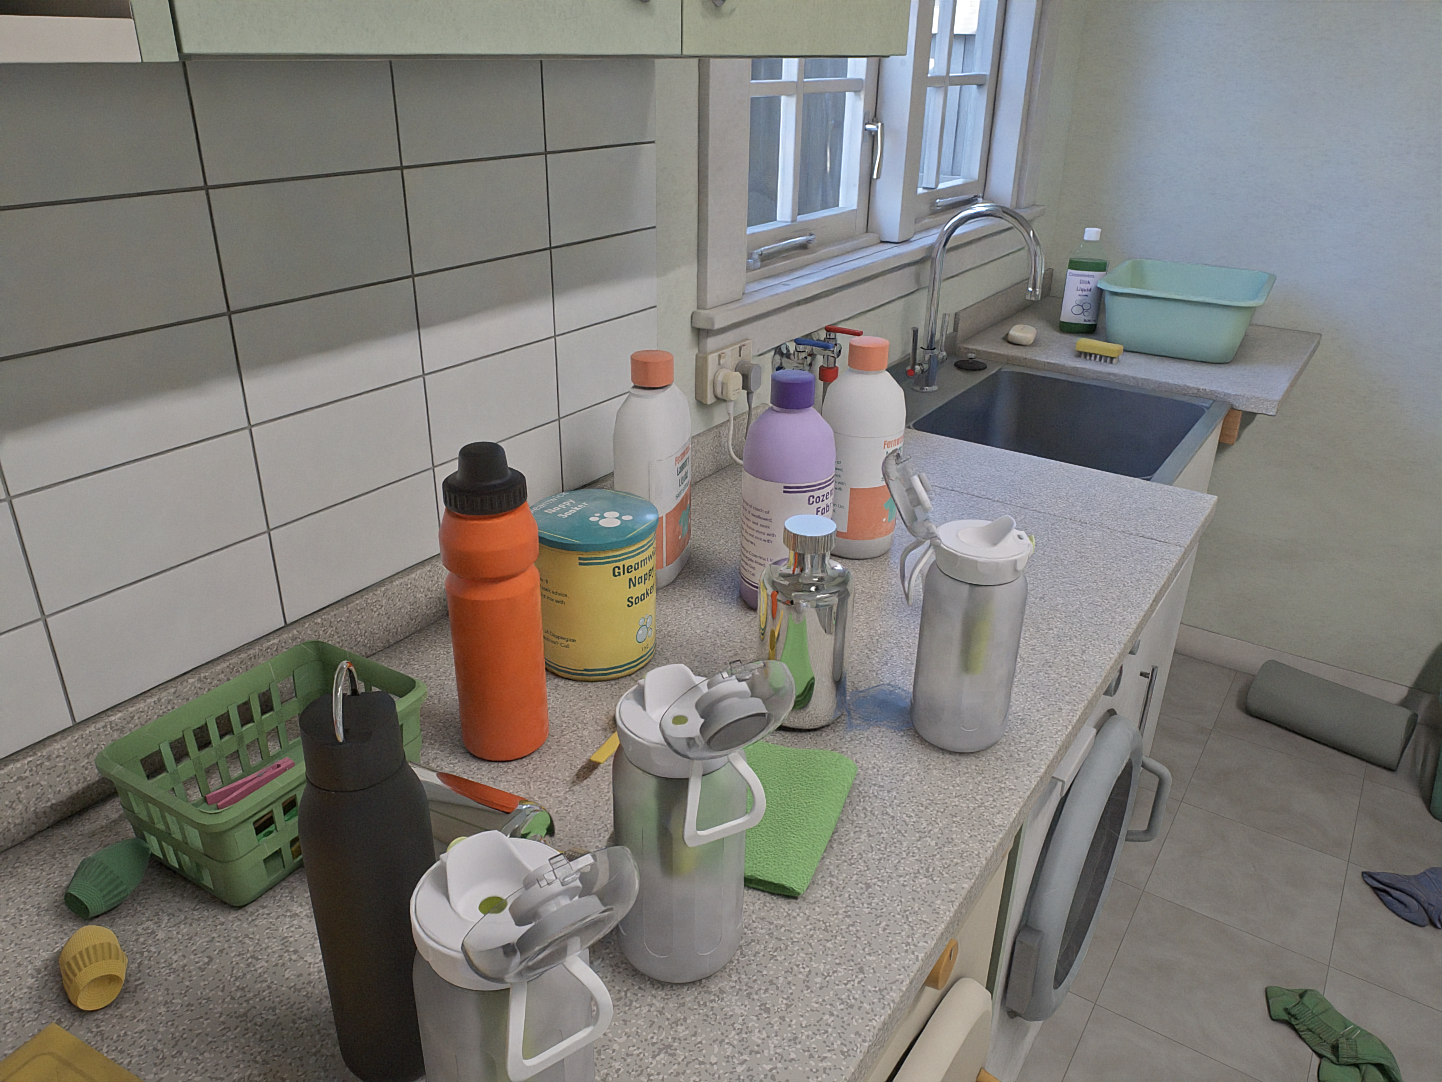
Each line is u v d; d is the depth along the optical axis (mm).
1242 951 1958
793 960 753
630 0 733
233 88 847
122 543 865
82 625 854
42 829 858
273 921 777
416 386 1082
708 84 1343
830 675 975
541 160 1148
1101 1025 1804
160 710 920
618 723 665
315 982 728
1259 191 2439
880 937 774
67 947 718
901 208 1938
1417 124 2235
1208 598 2831
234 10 508
